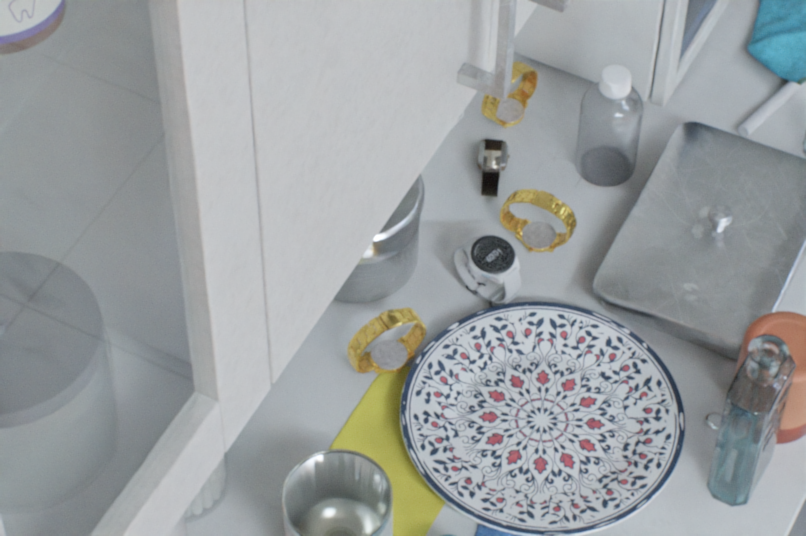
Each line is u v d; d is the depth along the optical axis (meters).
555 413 1.922
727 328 1.949
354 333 1.992
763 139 2.149
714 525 1.861
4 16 0.946
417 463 1.872
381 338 1.989
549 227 2.064
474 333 1.968
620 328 1.971
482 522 1.836
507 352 1.966
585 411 1.924
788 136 2.152
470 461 1.891
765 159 2.080
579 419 1.918
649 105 2.179
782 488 1.885
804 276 2.038
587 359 1.962
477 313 1.979
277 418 1.931
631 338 1.964
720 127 2.160
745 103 2.181
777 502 1.876
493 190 2.084
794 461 1.904
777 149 2.089
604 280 1.984
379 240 1.935
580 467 1.887
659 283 1.982
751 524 1.862
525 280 2.033
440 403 1.924
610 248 2.011
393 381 1.956
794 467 1.900
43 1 0.953
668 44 2.087
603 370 1.955
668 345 1.985
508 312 1.982
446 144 2.144
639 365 1.948
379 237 1.934
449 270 2.041
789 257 2.003
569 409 1.925
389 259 1.972
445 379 1.939
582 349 1.966
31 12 0.952
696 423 1.929
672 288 1.978
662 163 2.077
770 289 1.978
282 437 1.918
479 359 1.958
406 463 1.899
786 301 2.018
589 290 2.026
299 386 1.954
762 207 2.041
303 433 1.921
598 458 1.894
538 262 2.047
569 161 2.130
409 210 1.951
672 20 2.061
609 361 1.957
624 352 1.958
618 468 1.887
